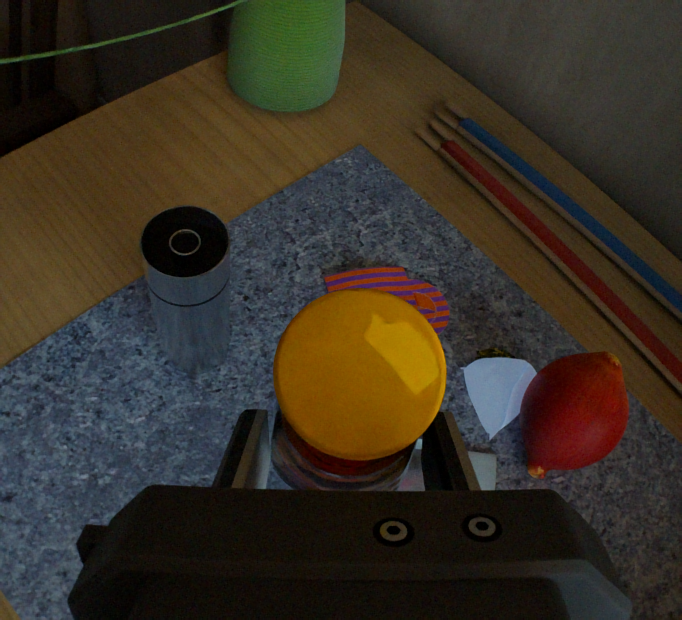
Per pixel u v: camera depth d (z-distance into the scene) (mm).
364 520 116
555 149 562
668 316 483
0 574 302
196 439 363
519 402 396
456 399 408
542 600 99
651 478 404
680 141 457
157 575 104
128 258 417
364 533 113
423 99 558
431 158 519
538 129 563
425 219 481
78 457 343
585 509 384
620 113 486
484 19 530
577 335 454
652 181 500
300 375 136
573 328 457
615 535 378
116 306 396
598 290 465
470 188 509
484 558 106
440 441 168
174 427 364
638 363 452
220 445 364
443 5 554
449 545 110
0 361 363
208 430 367
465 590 102
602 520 382
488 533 112
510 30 517
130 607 109
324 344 137
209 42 904
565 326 456
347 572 105
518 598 100
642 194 516
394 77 567
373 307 140
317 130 511
